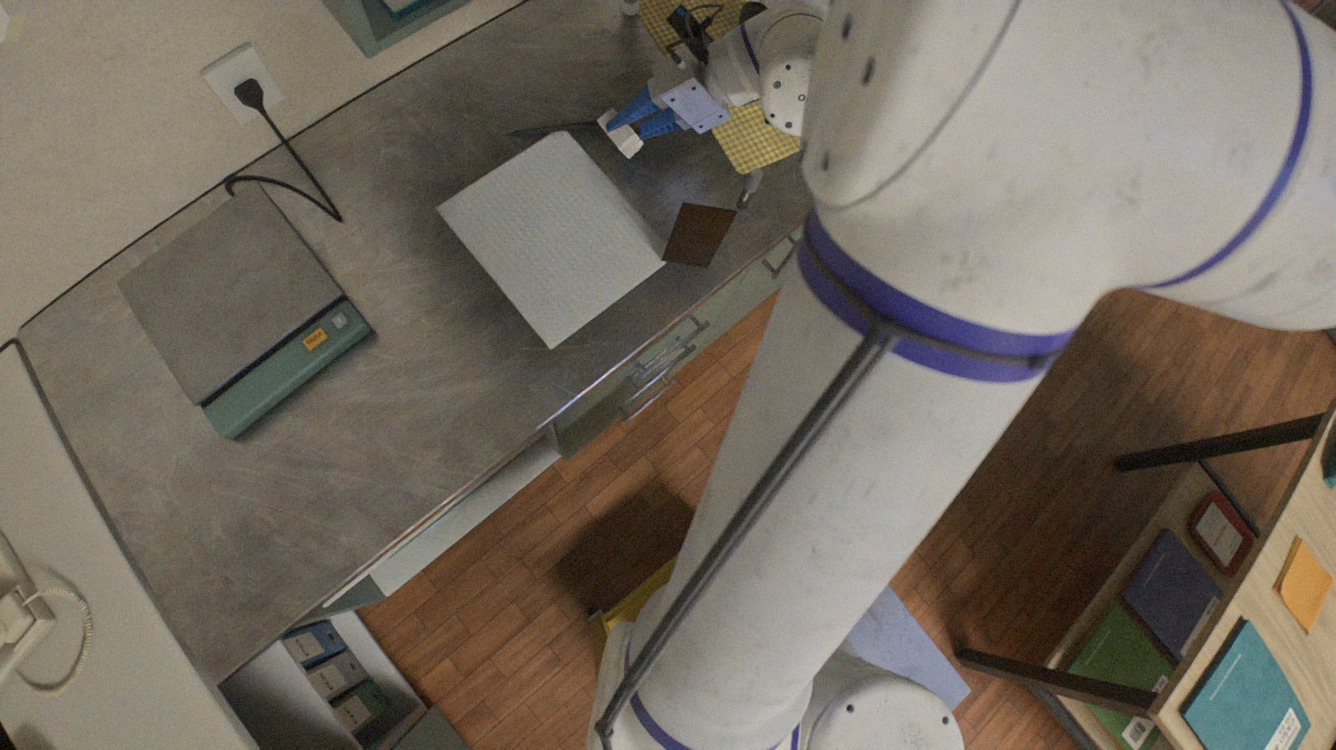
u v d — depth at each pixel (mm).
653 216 1018
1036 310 242
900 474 299
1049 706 1473
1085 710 1472
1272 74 189
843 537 331
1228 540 1638
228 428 815
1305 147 193
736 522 316
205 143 874
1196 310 2206
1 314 803
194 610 779
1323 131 192
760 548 362
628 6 1098
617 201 1017
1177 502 1658
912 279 248
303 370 850
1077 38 185
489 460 883
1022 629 1808
